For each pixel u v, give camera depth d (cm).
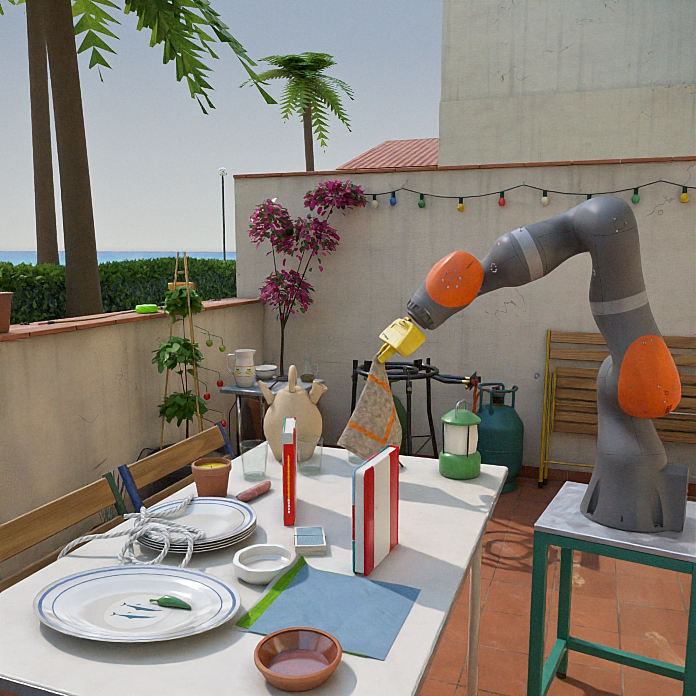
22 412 261.6
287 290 426.1
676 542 163.4
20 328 270.5
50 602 110.7
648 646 230.5
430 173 398.2
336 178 418.4
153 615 109.7
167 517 144.9
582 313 379.6
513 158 657.0
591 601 260.1
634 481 170.6
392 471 131.7
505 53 651.4
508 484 376.7
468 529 145.3
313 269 431.8
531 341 391.3
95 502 149.7
